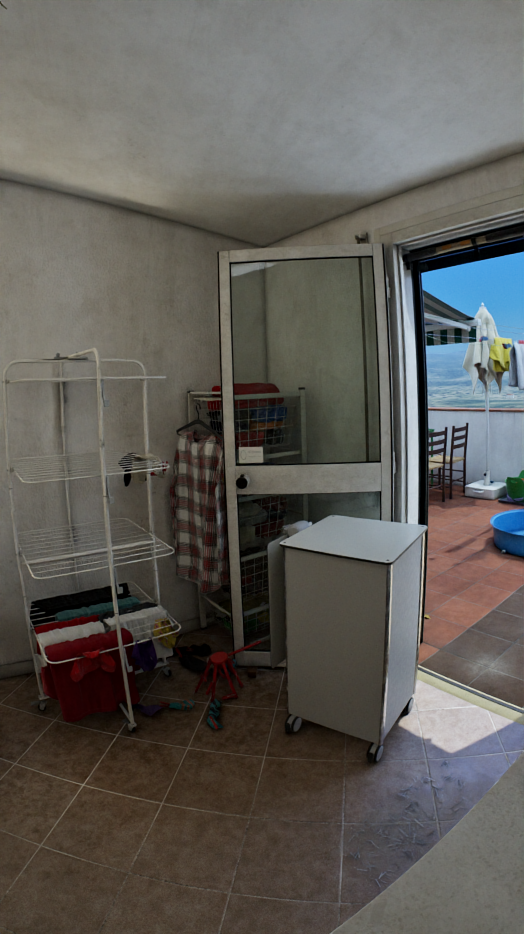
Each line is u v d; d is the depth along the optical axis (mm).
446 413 6121
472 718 1620
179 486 2485
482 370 5522
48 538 1959
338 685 1565
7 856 919
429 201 1980
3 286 2081
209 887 913
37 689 1882
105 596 2114
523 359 3693
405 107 1453
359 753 1508
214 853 1046
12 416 2093
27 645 2036
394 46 1166
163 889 894
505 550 3458
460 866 272
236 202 2352
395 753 1484
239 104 1521
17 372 2116
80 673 1545
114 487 2385
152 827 1142
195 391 2695
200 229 2746
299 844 1081
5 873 853
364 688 1502
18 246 2125
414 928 218
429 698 1812
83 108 1533
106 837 1075
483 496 5158
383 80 1327
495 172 1704
